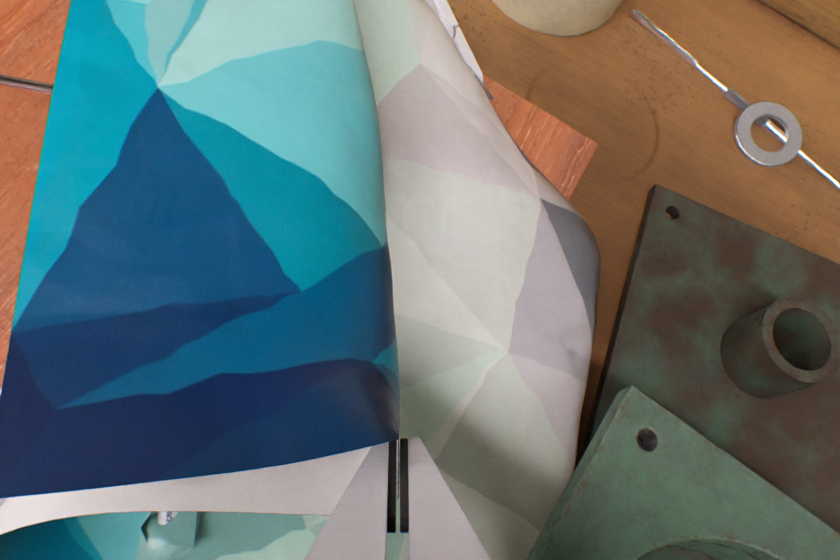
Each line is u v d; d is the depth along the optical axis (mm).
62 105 222
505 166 324
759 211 401
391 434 183
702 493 226
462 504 272
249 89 226
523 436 286
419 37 320
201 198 211
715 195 398
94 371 187
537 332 302
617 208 382
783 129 425
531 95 396
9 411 181
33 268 200
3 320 300
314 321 202
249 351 194
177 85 226
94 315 195
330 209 217
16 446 177
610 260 371
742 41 442
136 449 177
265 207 212
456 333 296
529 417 289
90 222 206
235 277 203
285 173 217
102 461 175
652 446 231
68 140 217
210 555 245
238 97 225
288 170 217
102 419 181
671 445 229
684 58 425
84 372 187
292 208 213
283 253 208
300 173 218
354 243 217
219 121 221
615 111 404
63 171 213
